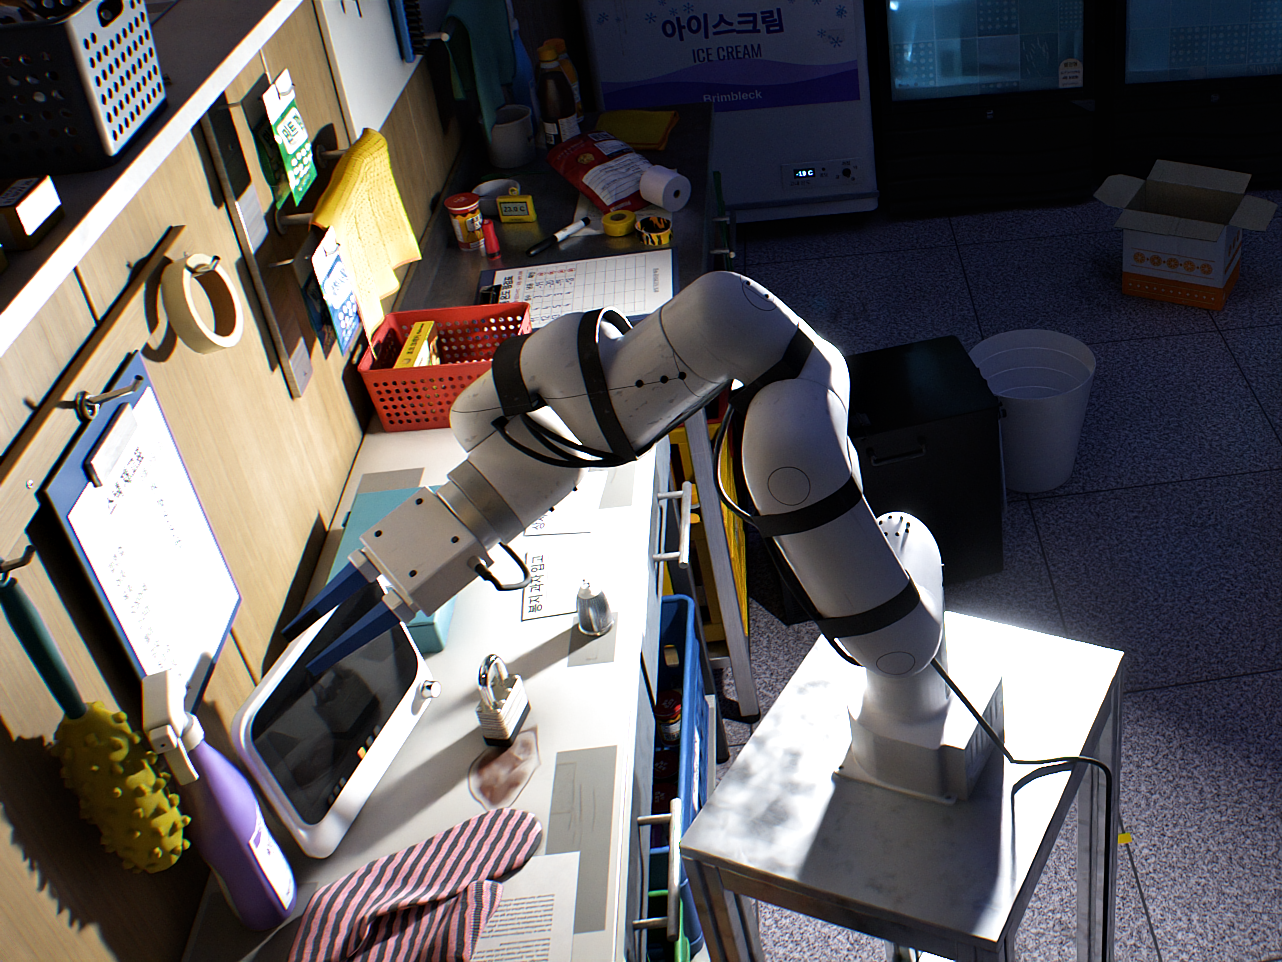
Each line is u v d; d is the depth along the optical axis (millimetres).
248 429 1416
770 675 2612
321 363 1656
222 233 1396
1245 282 3882
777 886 1264
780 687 2586
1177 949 2113
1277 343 3612
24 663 954
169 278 1209
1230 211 3800
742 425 2738
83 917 981
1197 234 3566
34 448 980
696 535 2302
